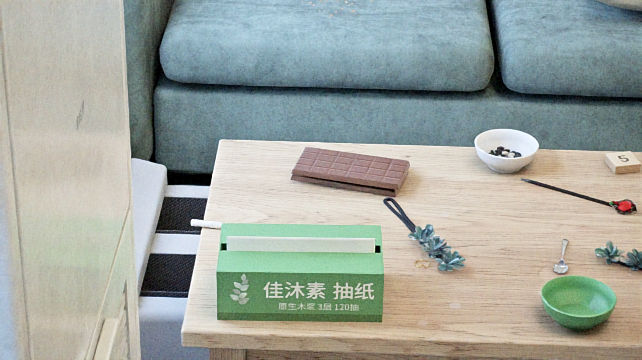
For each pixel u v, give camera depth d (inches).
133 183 105.81
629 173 87.39
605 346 72.70
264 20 109.58
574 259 79.24
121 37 57.55
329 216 82.67
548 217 82.94
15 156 40.18
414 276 77.60
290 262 73.41
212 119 110.42
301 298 73.33
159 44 113.21
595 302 74.90
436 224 82.11
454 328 73.63
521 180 86.48
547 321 74.27
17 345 41.64
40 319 44.00
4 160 39.06
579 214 83.27
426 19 110.18
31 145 42.05
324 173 84.93
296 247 74.18
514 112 109.30
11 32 39.22
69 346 48.66
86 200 50.91
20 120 40.58
